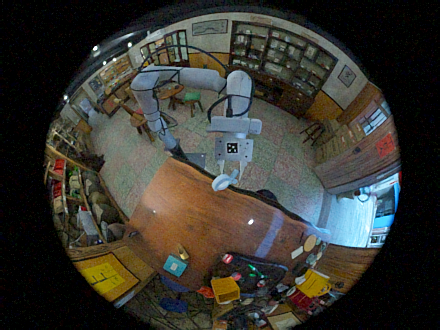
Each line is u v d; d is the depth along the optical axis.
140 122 1.156
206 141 1.590
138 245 0.413
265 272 0.363
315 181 1.429
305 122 2.003
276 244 0.474
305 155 1.611
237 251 0.464
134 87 0.158
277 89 1.734
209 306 0.349
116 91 1.536
